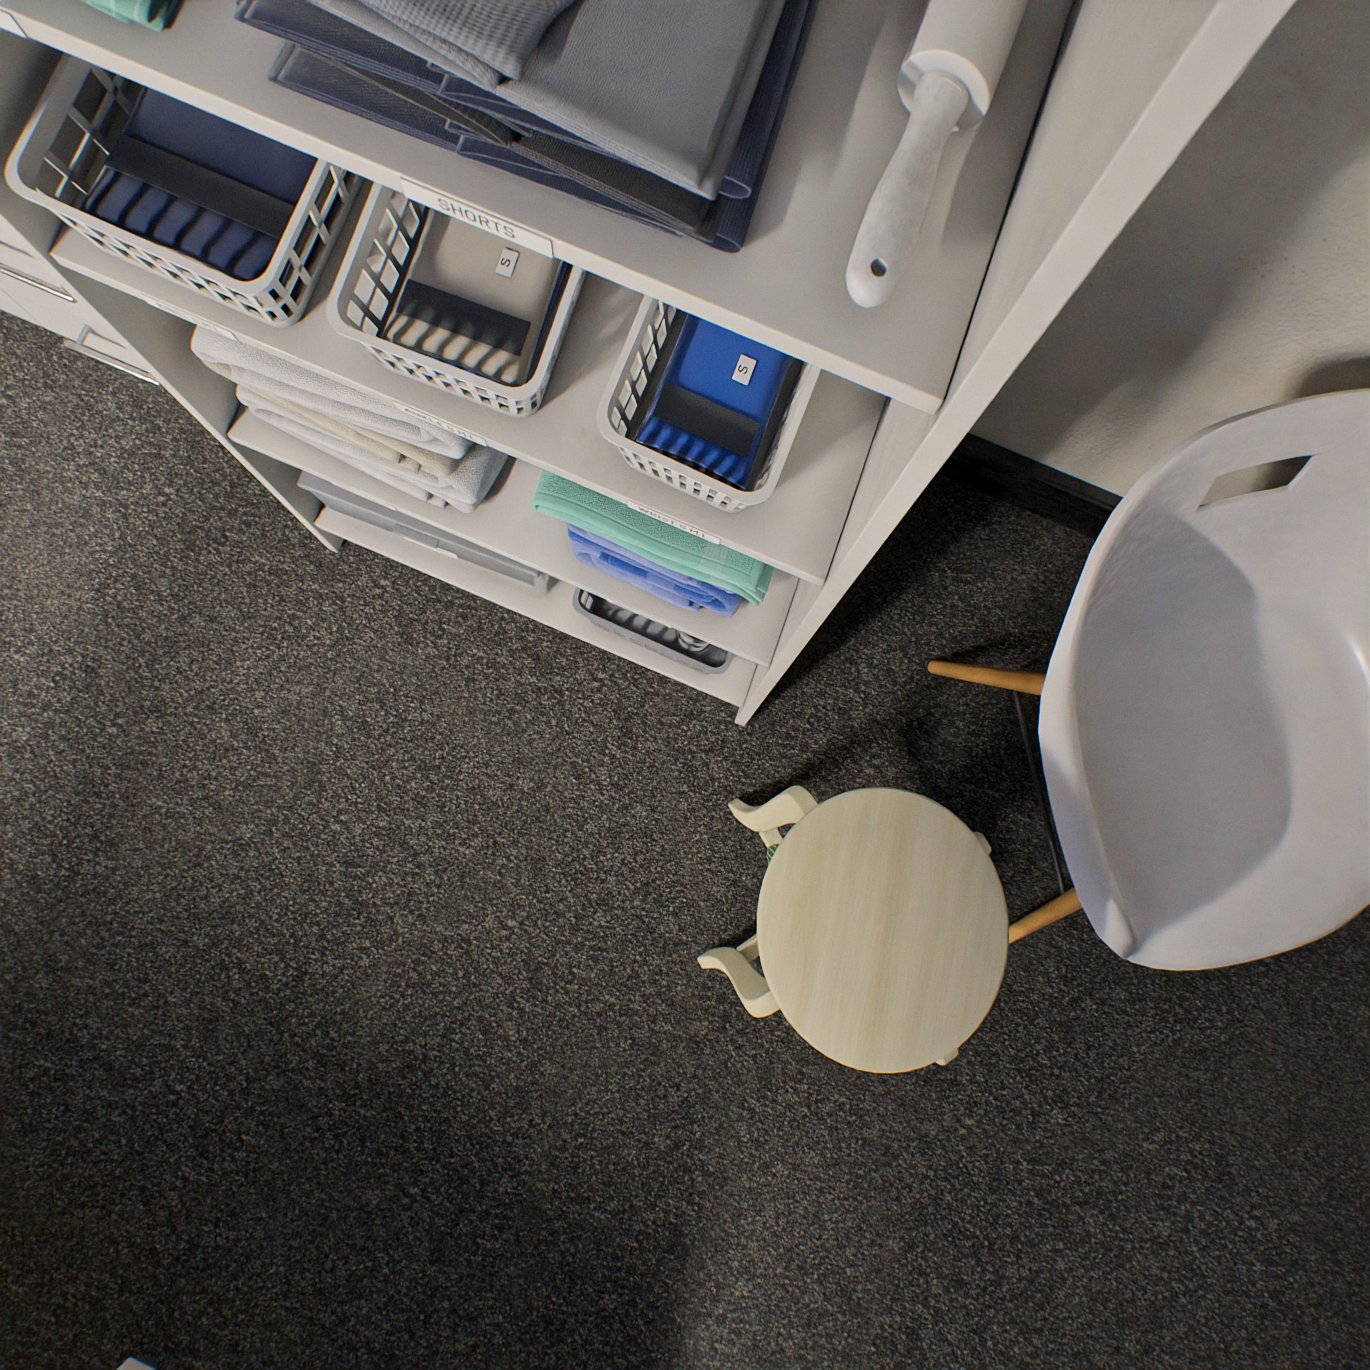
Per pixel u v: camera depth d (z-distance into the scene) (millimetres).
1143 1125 1733
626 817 1775
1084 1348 1678
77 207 939
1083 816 1175
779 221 565
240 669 1787
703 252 561
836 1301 1675
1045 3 591
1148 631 1422
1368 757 1398
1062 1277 1693
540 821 1769
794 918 1062
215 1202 1662
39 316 1731
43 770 1750
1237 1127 1738
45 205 832
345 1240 1661
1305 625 1429
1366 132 959
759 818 1478
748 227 555
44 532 1809
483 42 484
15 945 1707
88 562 1805
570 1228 1676
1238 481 1571
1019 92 582
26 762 1751
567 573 1318
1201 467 1158
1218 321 1268
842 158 572
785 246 563
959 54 526
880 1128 1716
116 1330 1629
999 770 1811
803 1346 1663
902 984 1057
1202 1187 1722
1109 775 1388
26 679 1771
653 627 1671
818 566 916
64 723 1763
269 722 1776
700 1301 1667
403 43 488
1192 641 1425
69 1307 1631
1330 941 1789
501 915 1744
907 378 555
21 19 569
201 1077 1688
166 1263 1646
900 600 1849
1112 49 424
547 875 1756
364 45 514
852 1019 1050
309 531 1827
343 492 1514
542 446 922
